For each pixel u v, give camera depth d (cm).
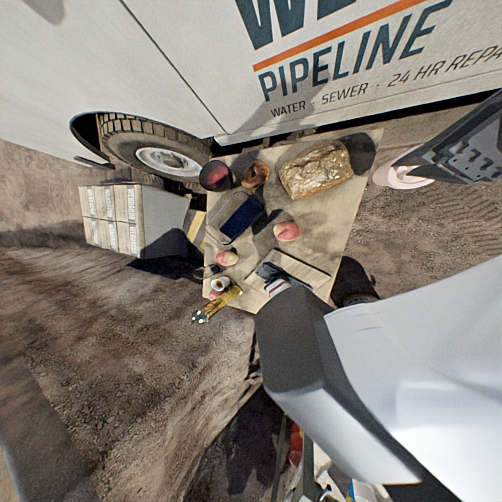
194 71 42.1
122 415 53.8
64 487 38.5
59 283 154.9
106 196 123.7
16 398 56.6
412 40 32.3
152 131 72.9
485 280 5.1
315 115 55.2
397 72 38.6
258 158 45.6
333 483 55.9
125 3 30.2
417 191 85.7
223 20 31.4
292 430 108.0
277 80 42.9
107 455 46.9
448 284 5.9
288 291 13.7
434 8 27.7
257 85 44.7
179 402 68.1
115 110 59.4
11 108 62.6
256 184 45.1
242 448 136.4
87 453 44.9
